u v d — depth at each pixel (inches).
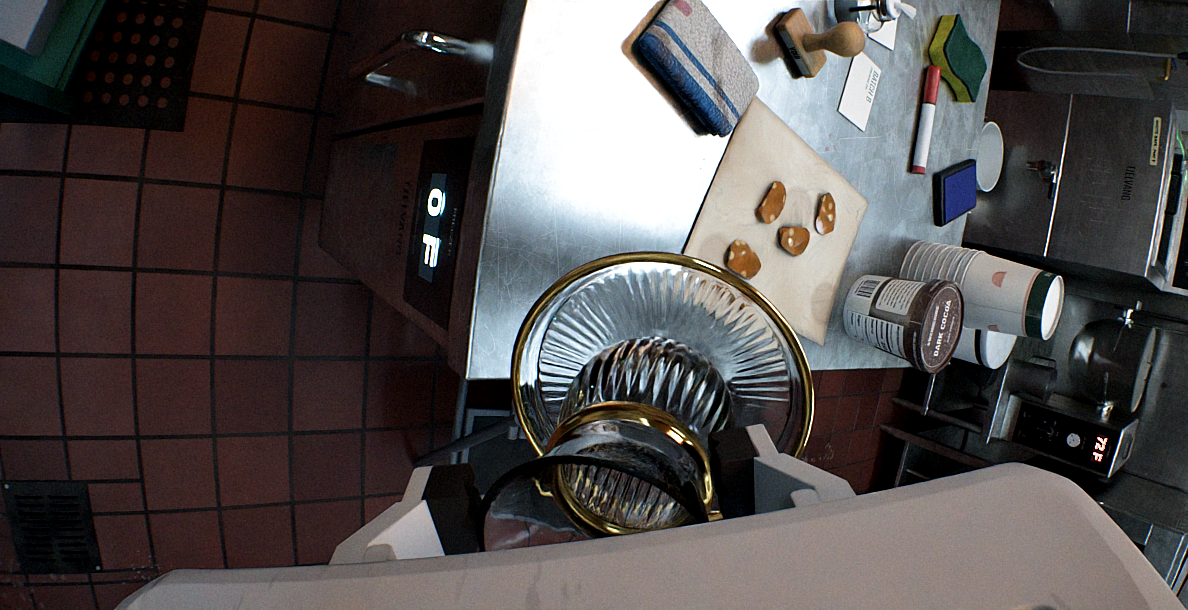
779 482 5.61
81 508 30.31
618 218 18.14
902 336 25.12
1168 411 94.05
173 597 3.34
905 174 28.53
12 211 23.62
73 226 27.58
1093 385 90.08
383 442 48.44
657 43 16.54
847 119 24.52
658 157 18.58
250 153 35.99
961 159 32.28
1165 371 94.69
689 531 4.37
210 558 38.73
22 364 25.93
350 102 31.39
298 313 41.28
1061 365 108.39
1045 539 4.00
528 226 16.16
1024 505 4.36
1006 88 115.48
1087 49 77.45
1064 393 107.82
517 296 16.44
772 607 3.65
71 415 29.36
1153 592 3.39
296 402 42.44
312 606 3.50
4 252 23.67
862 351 29.39
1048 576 3.68
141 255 31.83
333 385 44.40
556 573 3.94
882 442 110.27
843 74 23.69
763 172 21.84
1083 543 3.90
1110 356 87.00
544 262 16.78
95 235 28.98
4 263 23.82
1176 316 93.46
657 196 18.93
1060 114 79.76
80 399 29.82
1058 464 97.04
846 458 102.54
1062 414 90.36
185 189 33.20
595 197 17.40
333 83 38.91
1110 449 84.70
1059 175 80.30
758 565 3.99
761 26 20.08
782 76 21.37
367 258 25.27
